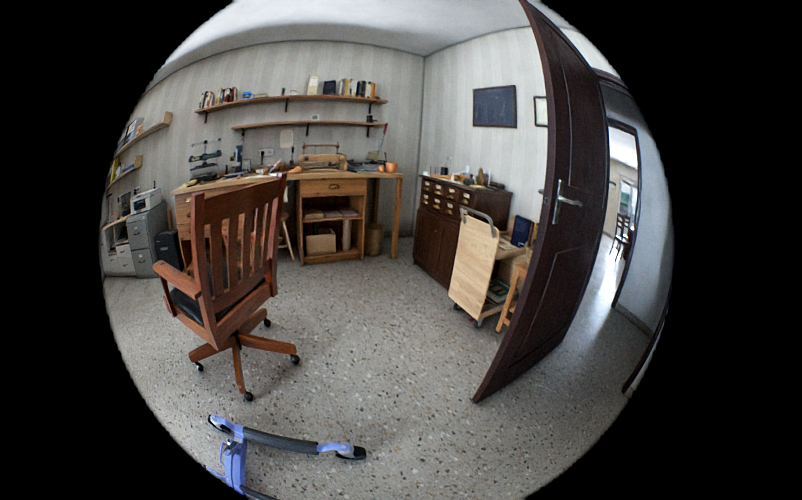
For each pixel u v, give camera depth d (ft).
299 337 4.660
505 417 2.849
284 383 3.438
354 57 7.450
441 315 5.803
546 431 2.238
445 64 7.349
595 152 2.460
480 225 4.766
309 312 5.525
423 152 9.803
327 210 8.485
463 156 7.635
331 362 4.136
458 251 5.490
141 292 4.252
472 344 4.782
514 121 5.320
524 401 3.093
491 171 6.599
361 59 7.589
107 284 2.976
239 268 3.787
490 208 5.783
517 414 2.845
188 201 5.277
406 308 6.033
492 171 6.562
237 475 1.084
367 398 3.423
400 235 11.092
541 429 2.332
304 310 5.571
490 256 4.570
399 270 7.994
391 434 2.747
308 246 7.713
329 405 3.183
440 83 7.930
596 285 7.187
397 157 9.804
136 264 4.625
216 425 1.859
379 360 4.316
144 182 5.288
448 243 6.584
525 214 5.662
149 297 4.258
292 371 3.749
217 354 3.580
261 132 7.327
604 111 2.463
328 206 8.962
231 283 2.683
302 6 3.558
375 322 5.432
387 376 3.937
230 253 2.520
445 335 5.090
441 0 3.392
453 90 7.369
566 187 2.242
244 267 2.893
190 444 1.151
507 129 5.685
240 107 6.548
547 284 2.695
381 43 7.258
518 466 1.719
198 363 2.973
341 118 8.349
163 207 6.026
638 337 3.346
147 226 4.697
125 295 3.576
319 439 2.501
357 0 3.700
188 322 2.541
